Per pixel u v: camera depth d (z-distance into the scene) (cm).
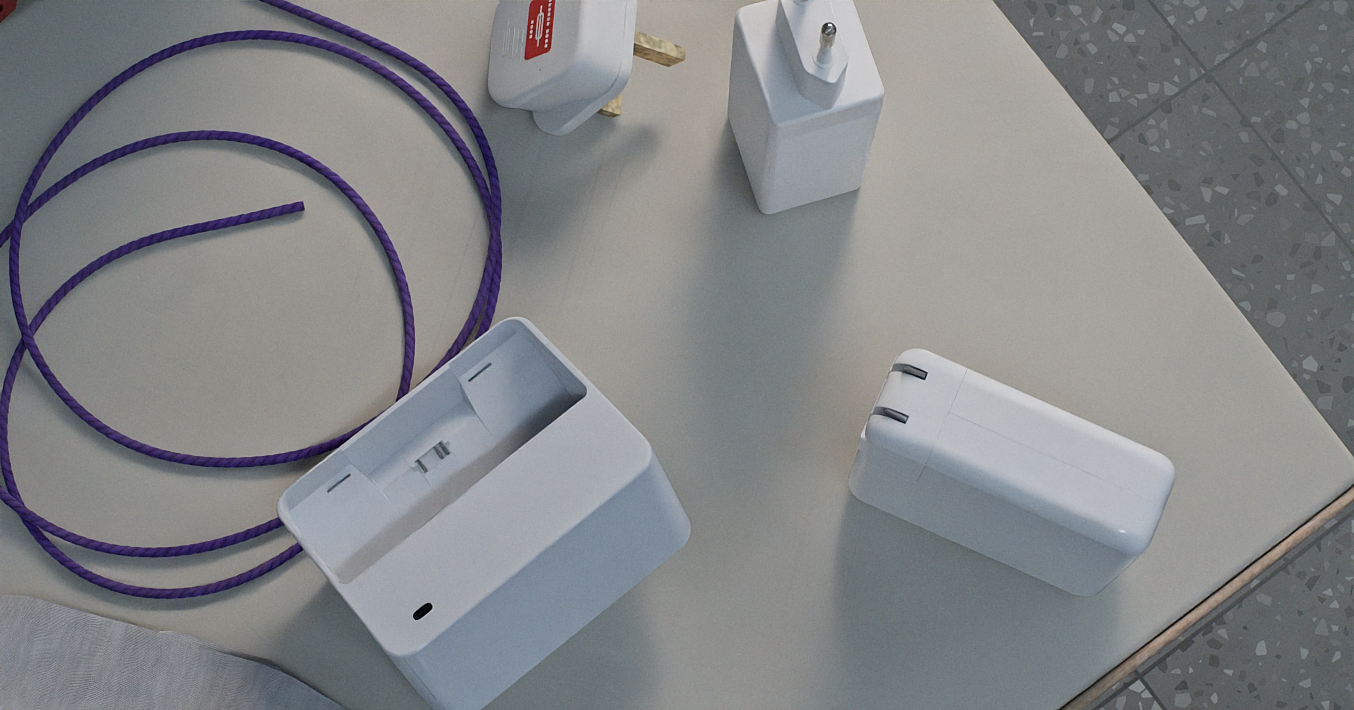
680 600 68.1
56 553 67.8
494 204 70.5
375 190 71.2
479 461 66.9
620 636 67.8
